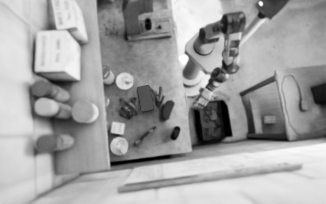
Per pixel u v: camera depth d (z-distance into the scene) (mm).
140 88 1517
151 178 825
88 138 986
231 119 2435
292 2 2662
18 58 791
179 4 2633
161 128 1515
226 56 1125
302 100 1631
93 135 989
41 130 890
